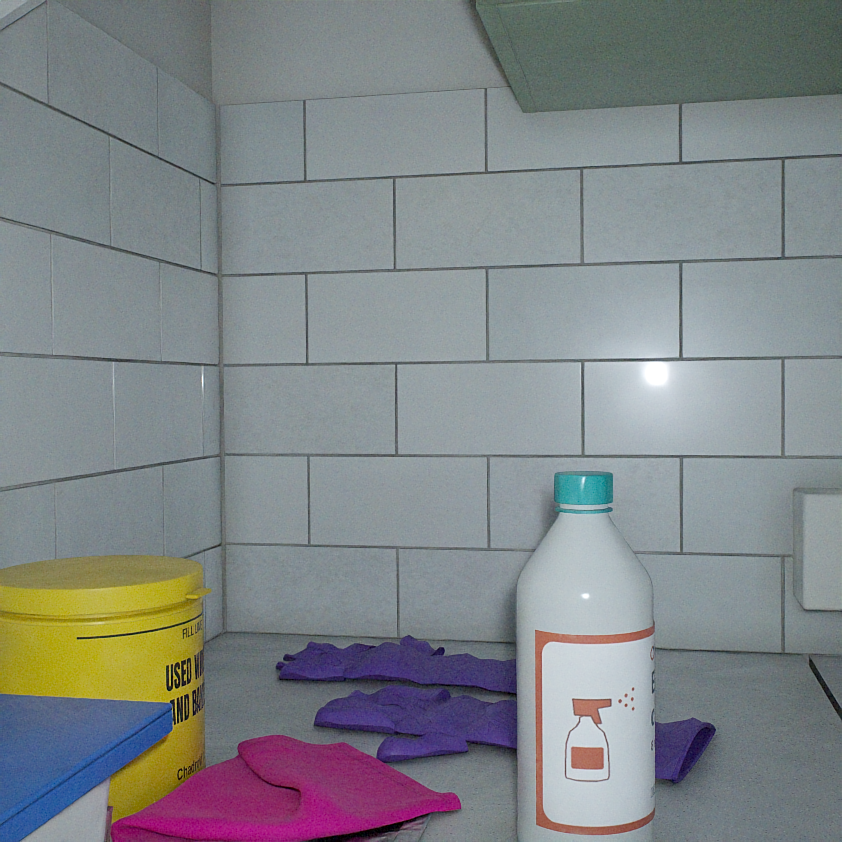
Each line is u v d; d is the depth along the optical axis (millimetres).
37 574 726
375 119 1173
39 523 853
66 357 901
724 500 1110
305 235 1192
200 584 739
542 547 631
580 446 1138
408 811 677
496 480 1157
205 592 725
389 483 1181
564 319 1138
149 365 1043
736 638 1112
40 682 673
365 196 1178
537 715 614
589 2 815
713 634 1116
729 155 1100
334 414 1191
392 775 757
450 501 1168
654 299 1119
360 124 1177
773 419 1099
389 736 851
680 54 944
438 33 1167
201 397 1165
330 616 1199
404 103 1166
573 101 1096
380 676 992
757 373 1100
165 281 1078
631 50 932
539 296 1143
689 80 1024
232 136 1206
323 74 1194
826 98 1080
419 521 1175
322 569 1199
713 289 1107
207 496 1179
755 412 1102
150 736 559
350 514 1191
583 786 602
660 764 759
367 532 1187
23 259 832
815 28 879
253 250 1205
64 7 892
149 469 1043
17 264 824
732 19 855
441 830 669
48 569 746
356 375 1185
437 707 885
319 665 1015
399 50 1176
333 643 1166
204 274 1174
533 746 618
